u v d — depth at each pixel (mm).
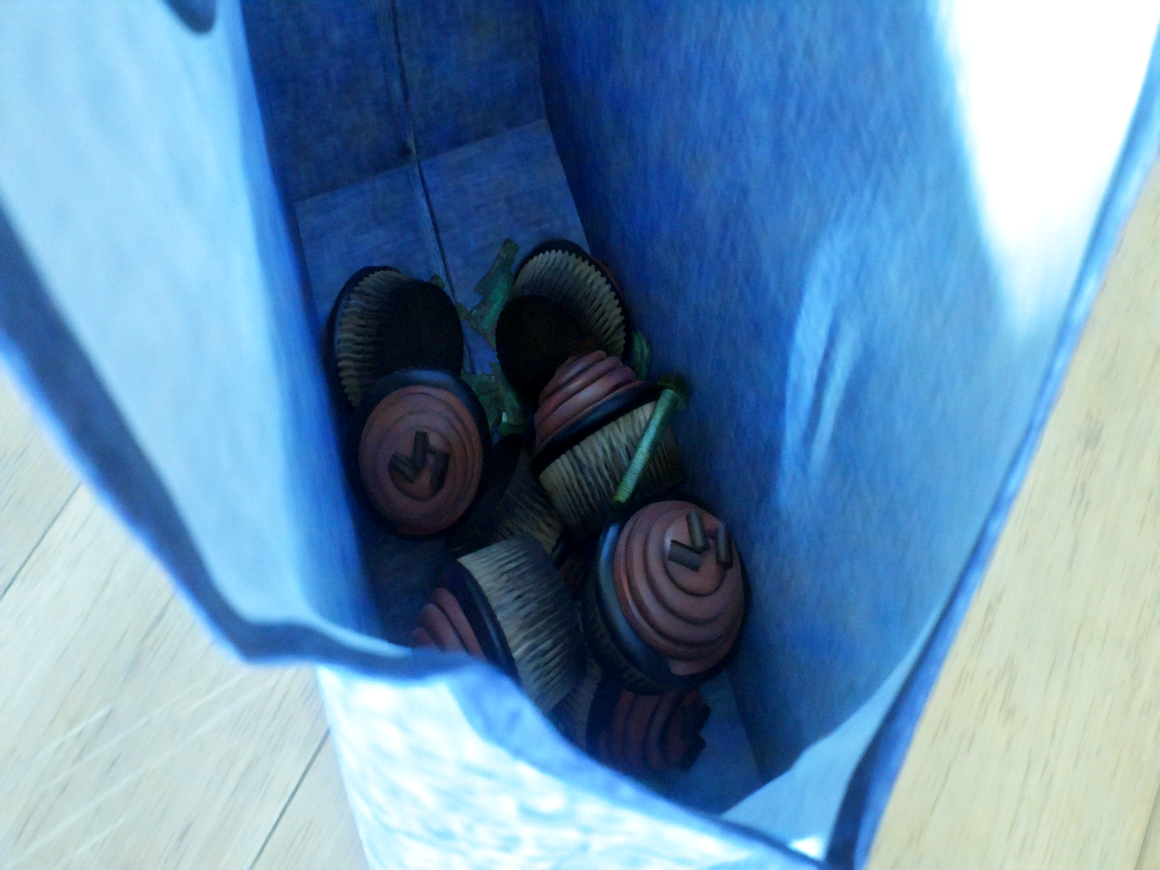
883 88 311
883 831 543
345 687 190
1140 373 634
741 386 458
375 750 204
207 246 149
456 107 676
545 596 461
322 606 299
